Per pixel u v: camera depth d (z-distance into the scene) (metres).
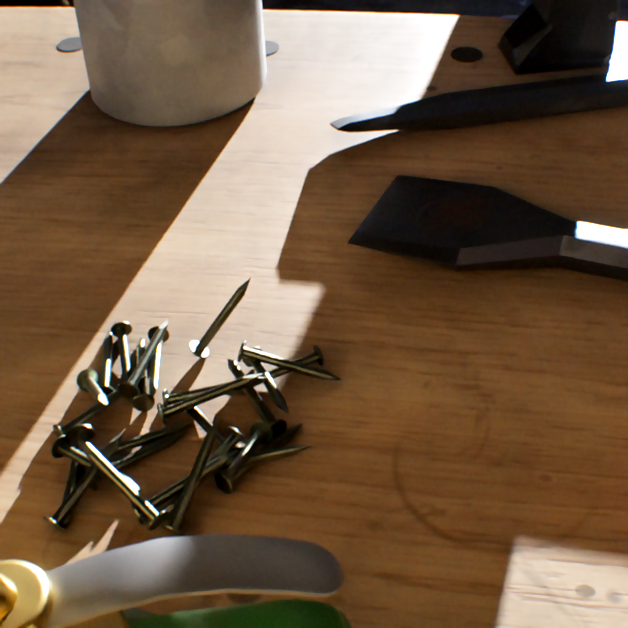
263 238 0.466
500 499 0.350
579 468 0.358
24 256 0.463
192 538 0.184
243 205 0.486
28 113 0.561
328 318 0.423
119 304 0.435
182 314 0.428
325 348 0.410
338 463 0.365
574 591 0.321
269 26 0.629
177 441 0.375
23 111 0.563
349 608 0.320
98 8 0.503
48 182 0.508
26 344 0.418
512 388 0.389
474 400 0.385
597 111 0.539
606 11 0.555
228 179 0.503
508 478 0.356
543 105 0.526
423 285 0.437
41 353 0.414
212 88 0.531
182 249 0.462
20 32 0.639
